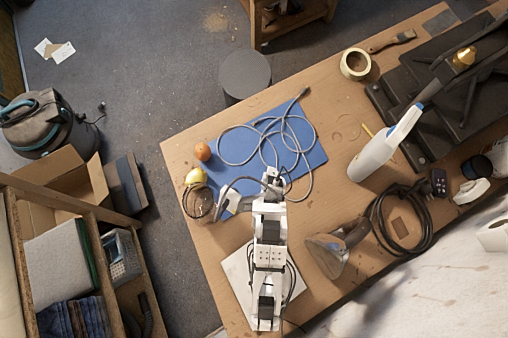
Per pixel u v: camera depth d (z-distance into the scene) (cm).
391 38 89.4
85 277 92.3
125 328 127.0
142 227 154.6
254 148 77.1
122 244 125.3
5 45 176.4
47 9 201.8
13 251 64.2
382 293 59.5
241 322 64.5
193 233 70.6
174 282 146.2
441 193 72.5
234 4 203.3
